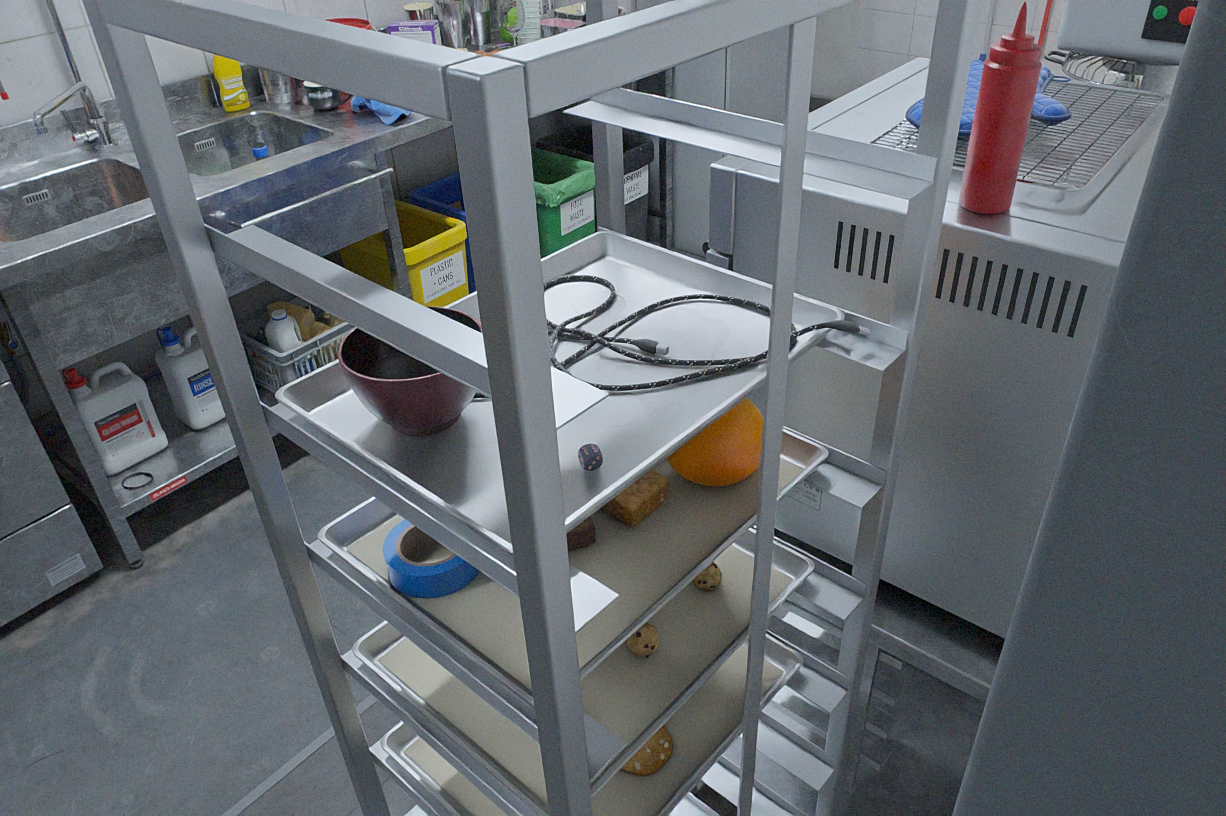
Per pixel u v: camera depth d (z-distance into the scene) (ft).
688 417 2.598
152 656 7.300
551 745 2.117
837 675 3.788
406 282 9.336
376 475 2.441
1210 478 0.285
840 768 4.108
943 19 2.327
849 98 4.444
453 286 10.100
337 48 1.430
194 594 7.838
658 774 3.494
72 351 7.027
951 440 3.667
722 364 2.801
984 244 3.202
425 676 3.235
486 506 2.317
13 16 7.714
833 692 3.777
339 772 6.399
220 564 8.125
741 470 3.041
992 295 3.270
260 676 7.099
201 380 8.463
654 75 11.882
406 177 11.432
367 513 3.062
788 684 3.818
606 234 3.441
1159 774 0.349
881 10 15.976
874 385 3.784
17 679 7.162
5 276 6.408
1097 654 0.342
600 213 3.495
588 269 3.375
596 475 2.402
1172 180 0.253
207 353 2.483
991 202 3.257
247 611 7.656
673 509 3.091
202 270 2.338
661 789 3.442
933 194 2.559
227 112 9.149
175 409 8.711
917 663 4.083
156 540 8.411
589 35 1.396
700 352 2.878
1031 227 3.193
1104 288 3.009
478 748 2.996
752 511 3.065
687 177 12.311
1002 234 3.157
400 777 3.458
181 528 8.533
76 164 8.066
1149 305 0.272
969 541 3.843
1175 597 0.311
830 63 17.030
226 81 8.981
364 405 2.486
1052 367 3.251
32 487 7.223
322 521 8.541
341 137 8.397
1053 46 14.510
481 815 3.381
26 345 6.755
